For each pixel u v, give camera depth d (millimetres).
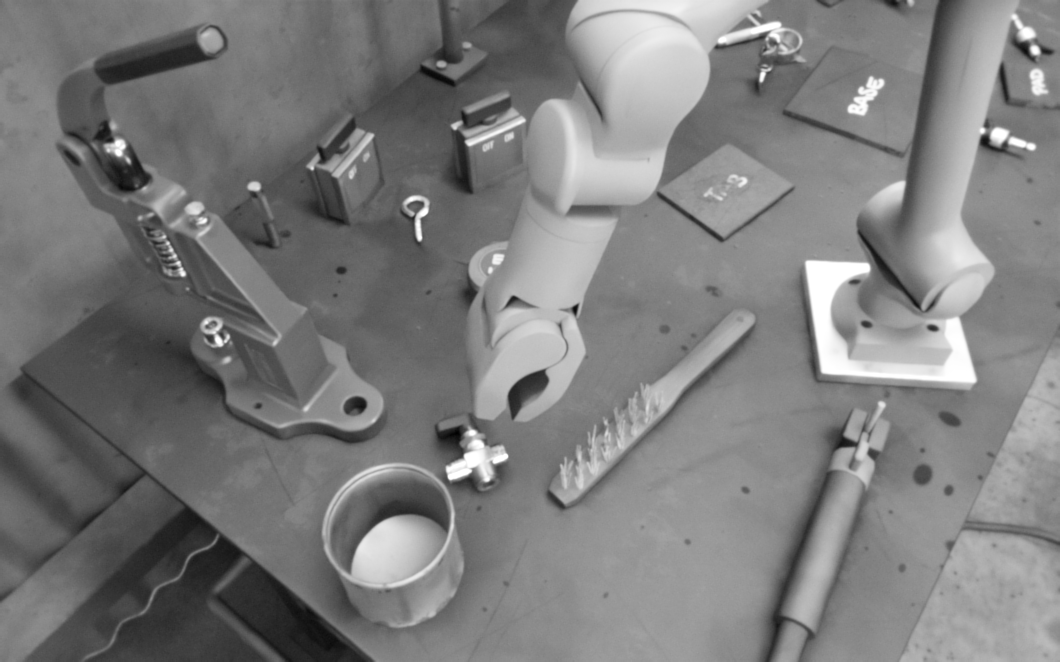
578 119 517
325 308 902
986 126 1046
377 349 869
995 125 1059
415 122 1080
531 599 713
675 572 726
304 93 1122
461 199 997
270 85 1070
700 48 473
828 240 950
